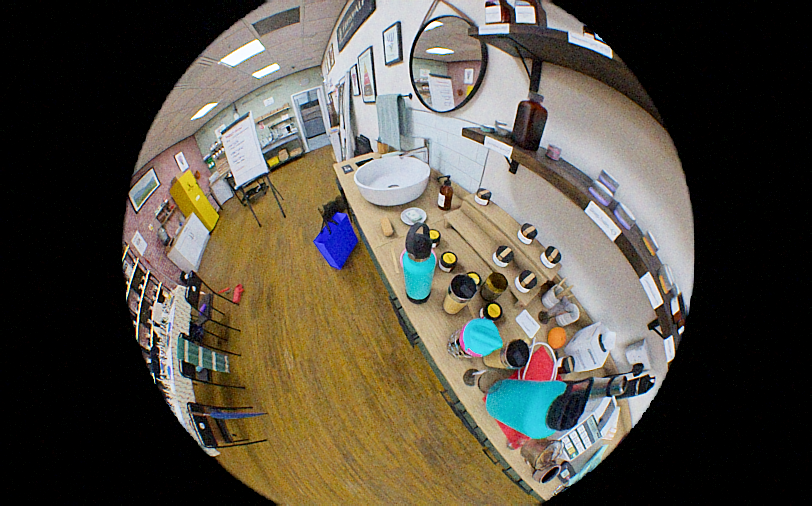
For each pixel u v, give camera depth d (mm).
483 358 374
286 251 1800
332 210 2127
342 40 815
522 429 131
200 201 1838
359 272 1599
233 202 3034
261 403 707
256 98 2118
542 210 438
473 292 363
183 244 1248
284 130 3383
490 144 324
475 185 683
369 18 393
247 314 1260
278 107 2789
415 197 742
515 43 117
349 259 1697
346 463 504
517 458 145
